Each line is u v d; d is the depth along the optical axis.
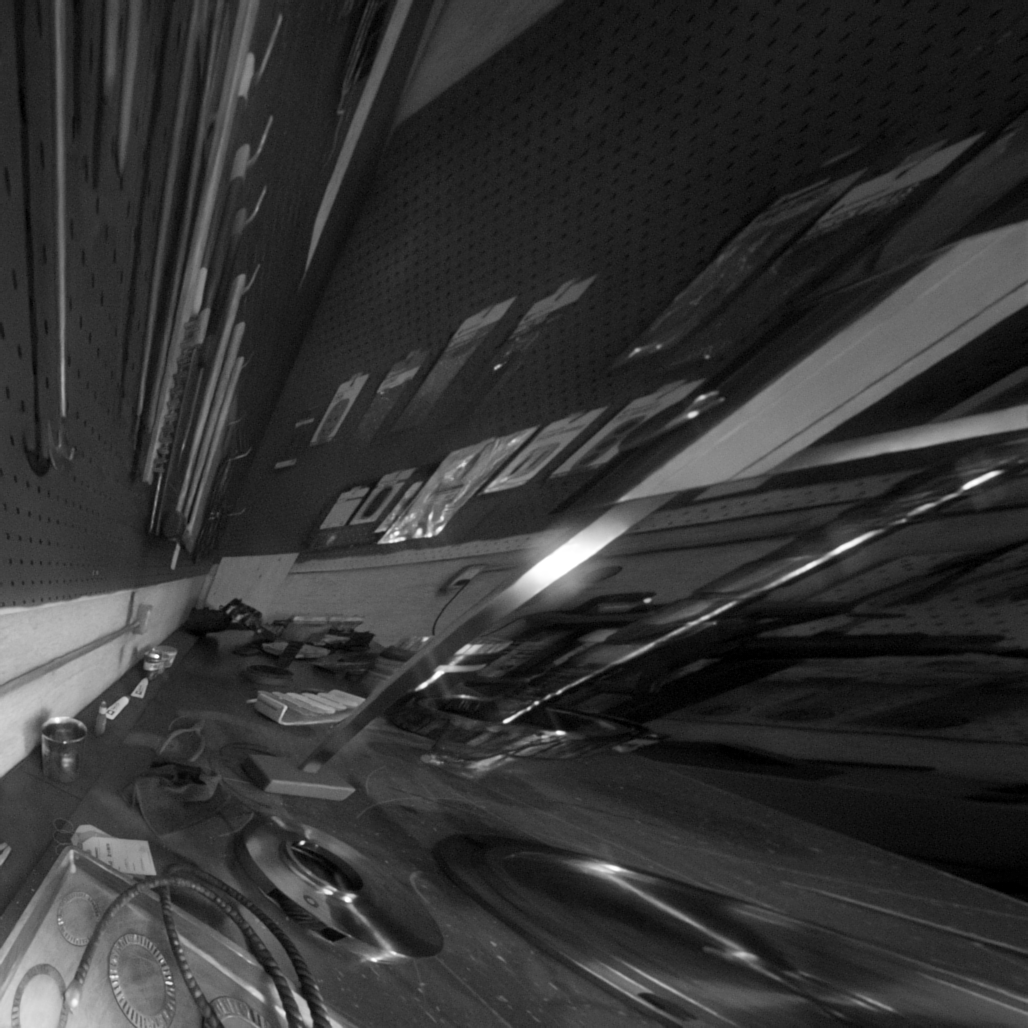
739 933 0.437
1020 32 1.347
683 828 0.583
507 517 1.738
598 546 0.368
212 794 0.520
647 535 1.689
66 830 0.461
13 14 0.267
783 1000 0.389
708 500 1.622
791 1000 0.396
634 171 1.470
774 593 1.694
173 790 0.520
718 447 0.328
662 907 0.450
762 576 0.624
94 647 0.707
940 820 1.737
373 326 1.680
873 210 1.413
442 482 1.707
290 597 2.162
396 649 0.935
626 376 1.563
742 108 1.419
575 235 1.514
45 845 0.438
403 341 1.665
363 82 0.986
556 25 1.461
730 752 1.911
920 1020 0.397
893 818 1.760
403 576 1.926
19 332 0.302
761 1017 0.373
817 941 0.443
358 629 2.098
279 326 1.193
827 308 0.310
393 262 1.629
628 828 0.573
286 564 2.069
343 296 1.689
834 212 1.422
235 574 2.212
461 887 0.442
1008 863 1.755
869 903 0.507
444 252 1.589
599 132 1.471
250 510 2.047
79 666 0.713
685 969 0.395
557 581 1.703
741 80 1.422
